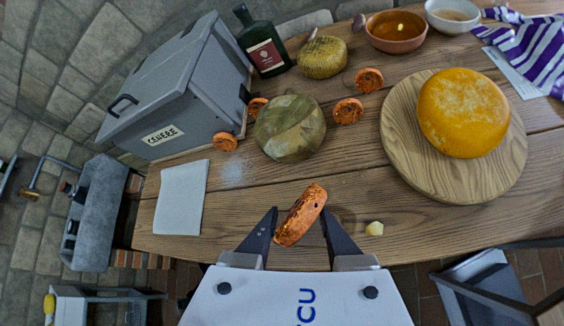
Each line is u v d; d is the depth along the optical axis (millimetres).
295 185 379
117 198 1102
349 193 329
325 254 302
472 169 231
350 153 358
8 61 469
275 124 371
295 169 394
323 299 64
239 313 59
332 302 62
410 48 352
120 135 459
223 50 455
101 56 596
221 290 67
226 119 425
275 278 75
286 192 380
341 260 90
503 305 230
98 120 969
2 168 625
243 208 405
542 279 468
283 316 57
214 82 403
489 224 206
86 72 650
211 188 467
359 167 339
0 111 657
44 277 755
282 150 347
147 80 406
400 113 321
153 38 578
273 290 69
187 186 498
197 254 403
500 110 185
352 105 341
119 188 1130
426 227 252
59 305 640
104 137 418
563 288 147
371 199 308
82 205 1126
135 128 434
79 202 1024
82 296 793
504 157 210
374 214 296
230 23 559
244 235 378
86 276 1025
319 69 423
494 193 202
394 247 262
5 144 685
